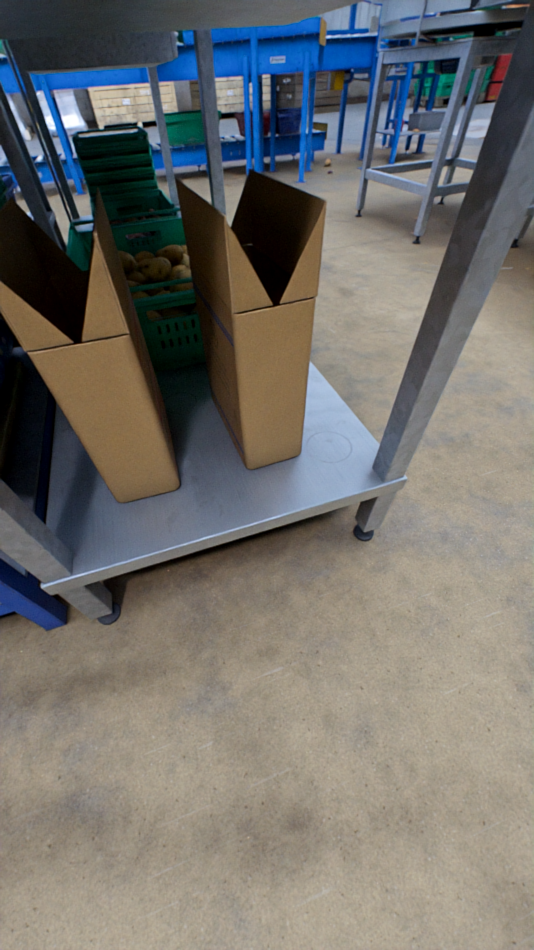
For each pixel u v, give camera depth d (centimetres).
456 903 40.7
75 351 36.3
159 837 45.5
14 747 52.5
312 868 43.1
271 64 266.8
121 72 283.8
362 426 65.9
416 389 43.2
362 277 163.6
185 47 269.0
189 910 41.4
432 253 179.7
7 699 56.7
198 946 39.6
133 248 105.1
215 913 41.1
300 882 42.4
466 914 40.2
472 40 135.9
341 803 46.7
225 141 334.7
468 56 139.0
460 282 33.3
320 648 59.4
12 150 88.2
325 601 64.6
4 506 36.6
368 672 56.7
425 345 39.7
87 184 140.5
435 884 41.7
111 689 56.9
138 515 54.8
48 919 41.4
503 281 153.0
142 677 57.8
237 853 44.2
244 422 51.3
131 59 119.9
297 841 44.6
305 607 64.1
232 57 268.2
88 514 55.4
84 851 45.0
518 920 39.7
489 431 92.0
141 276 93.4
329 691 55.2
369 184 292.6
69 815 47.3
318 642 60.1
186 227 47.8
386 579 66.8
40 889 43.0
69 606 66.4
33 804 48.2
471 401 100.4
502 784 47.2
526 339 120.9
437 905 40.7
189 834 45.5
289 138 346.8
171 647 60.7
